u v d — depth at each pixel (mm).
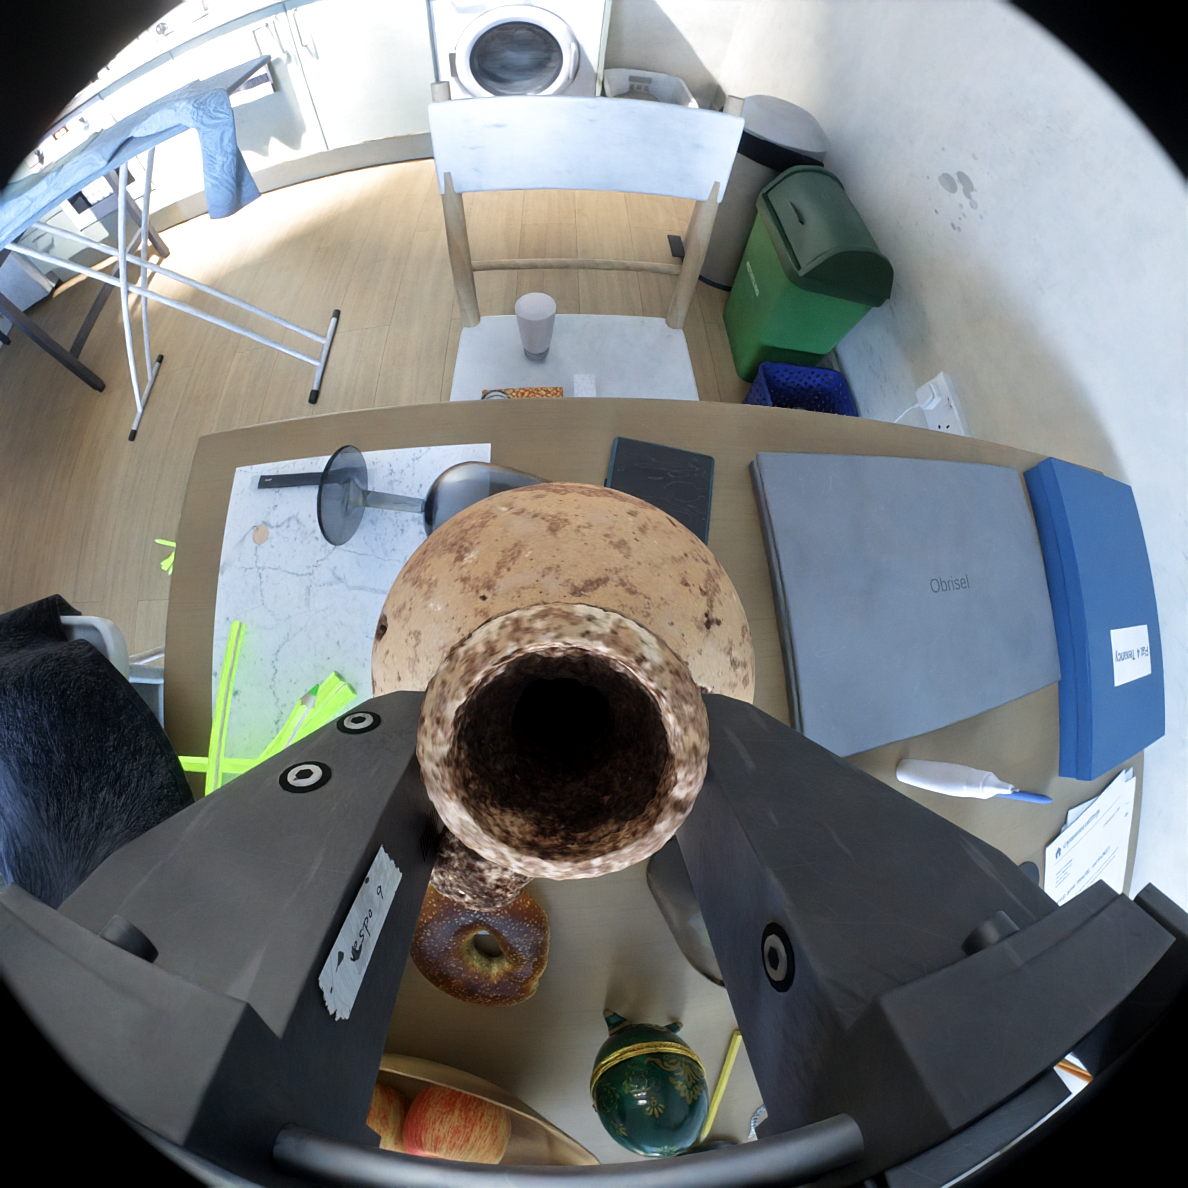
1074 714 303
